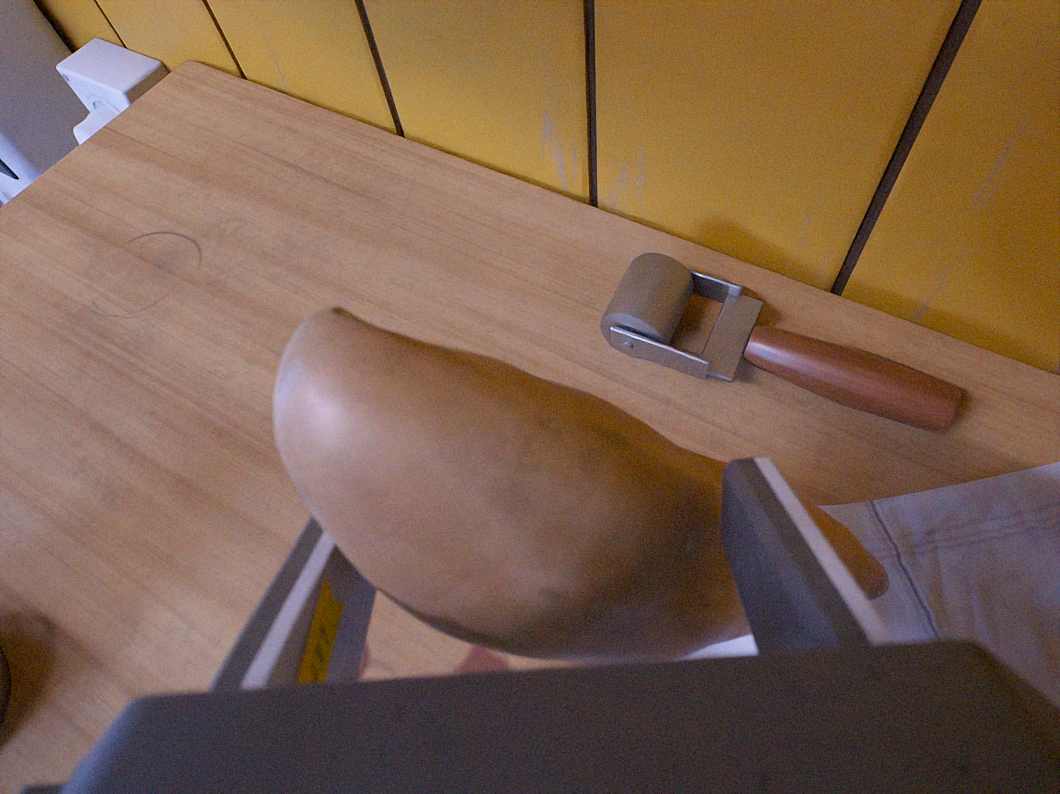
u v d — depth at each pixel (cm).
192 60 51.6
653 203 37.6
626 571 11.9
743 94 29.5
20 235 42.4
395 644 28.1
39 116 59.8
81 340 37.7
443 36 36.1
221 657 28.4
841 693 6.6
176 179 43.9
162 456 33.5
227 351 36.5
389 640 28.2
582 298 36.3
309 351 10.0
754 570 11.5
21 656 29.1
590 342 34.8
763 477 12.4
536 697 6.9
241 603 29.5
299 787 6.2
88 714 27.7
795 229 33.8
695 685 6.8
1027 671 25.2
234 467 32.9
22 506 32.8
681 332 34.7
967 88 24.6
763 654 7.1
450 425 9.9
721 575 14.5
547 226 39.1
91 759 7.0
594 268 37.3
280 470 32.6
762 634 11.3
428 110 41.6
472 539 10.3
